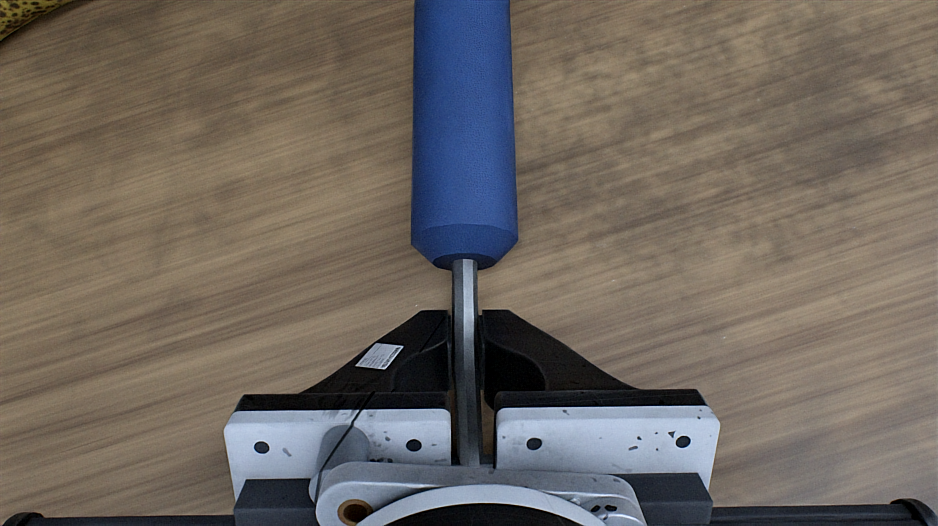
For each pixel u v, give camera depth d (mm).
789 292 203
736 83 226
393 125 235
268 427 119
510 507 93
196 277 225
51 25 264
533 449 123
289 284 220
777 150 217
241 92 245
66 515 205
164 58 253
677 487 122
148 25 259
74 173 242
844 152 215
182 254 228
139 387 215
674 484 123
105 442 211
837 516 123
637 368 201
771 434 191
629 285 209
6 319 227
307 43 249
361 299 216
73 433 213
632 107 227
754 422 193
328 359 211
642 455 124
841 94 221
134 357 218
